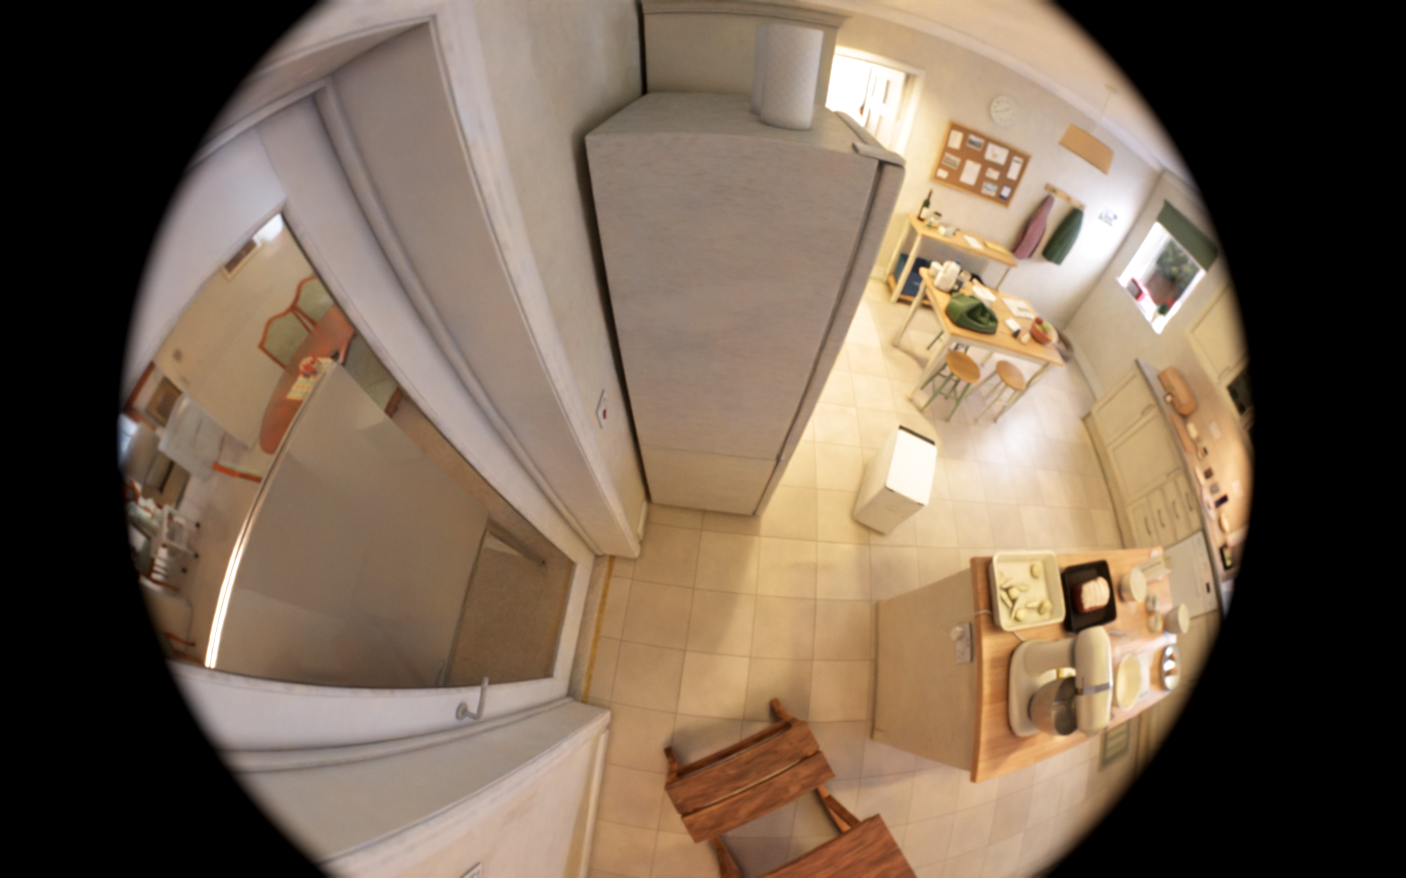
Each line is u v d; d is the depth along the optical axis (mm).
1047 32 486
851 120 761
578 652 1706
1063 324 3075
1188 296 1253
